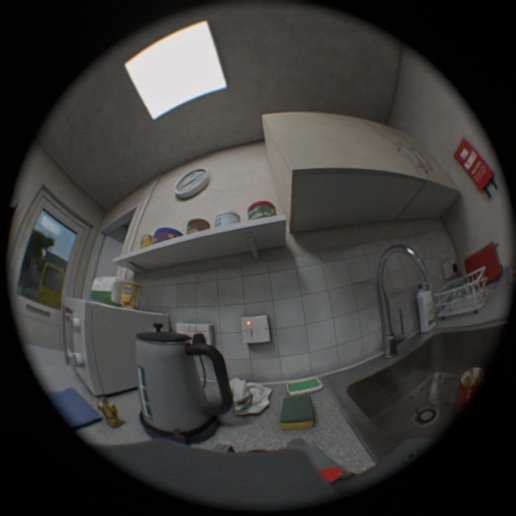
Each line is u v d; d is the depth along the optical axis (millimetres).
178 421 103
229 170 816
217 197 725
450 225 372
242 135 883
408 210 439
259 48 230
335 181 330
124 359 212
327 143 343
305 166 300
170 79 305
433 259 390
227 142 922
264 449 86
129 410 95
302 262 511
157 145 760
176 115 593
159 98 403
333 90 488
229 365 403
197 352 204
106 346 174
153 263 553
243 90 535
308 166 299
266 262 532
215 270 549
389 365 228
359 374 264
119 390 136
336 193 374
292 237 567
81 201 688
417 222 492
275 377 369
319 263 500
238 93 553
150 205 847
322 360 369
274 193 673
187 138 802
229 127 801
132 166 824
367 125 434
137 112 423
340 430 94
